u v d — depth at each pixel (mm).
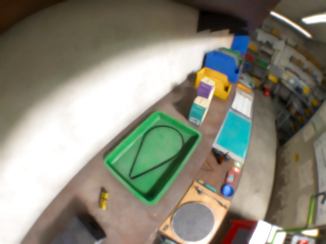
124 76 261
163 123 378
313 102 1011
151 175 270
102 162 282
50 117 144
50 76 115
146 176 267
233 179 807
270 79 2936
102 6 113
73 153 223
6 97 51
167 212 215
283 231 358
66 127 185
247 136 1111
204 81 333
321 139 606
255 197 1298
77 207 190
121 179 237
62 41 102
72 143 212
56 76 125
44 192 154
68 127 189
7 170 59
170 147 323
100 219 185
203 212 596
